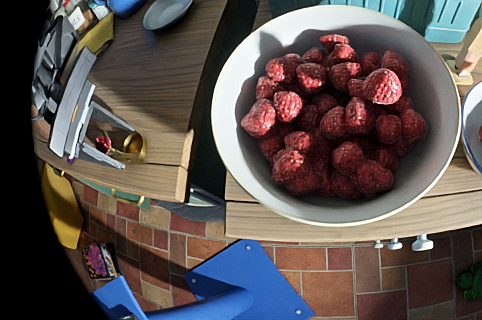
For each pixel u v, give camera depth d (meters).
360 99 0.239
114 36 0.379
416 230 0.253
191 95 0.318
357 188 0.216
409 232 0.252
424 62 0.259
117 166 0.234
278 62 0.254
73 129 0.169
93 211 0.913
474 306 0.873
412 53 0.268
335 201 0.224
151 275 0.834
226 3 0.410
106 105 0.301
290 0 0.299
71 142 0.163
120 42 0.369
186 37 0.370
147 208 0.994
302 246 1.020
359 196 0.220
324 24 0.283
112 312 0.174
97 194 0.975
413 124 0.224
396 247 0.550
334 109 0.233
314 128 0.249
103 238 0.850
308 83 0.247
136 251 0.879
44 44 0.102
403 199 0.183
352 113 0.227
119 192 0.790
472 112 0.299
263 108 0.230
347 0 0.304
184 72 0.336
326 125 0.231
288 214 0.172
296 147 0.215
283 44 0.278
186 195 0.275
